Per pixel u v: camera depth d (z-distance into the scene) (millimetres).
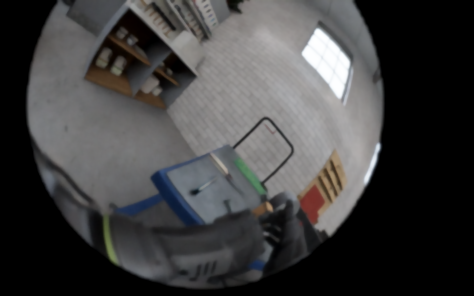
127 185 529
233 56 1834
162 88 2169
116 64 1158
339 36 982
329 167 837
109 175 465
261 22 1793
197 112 1832
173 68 2188
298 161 1144
